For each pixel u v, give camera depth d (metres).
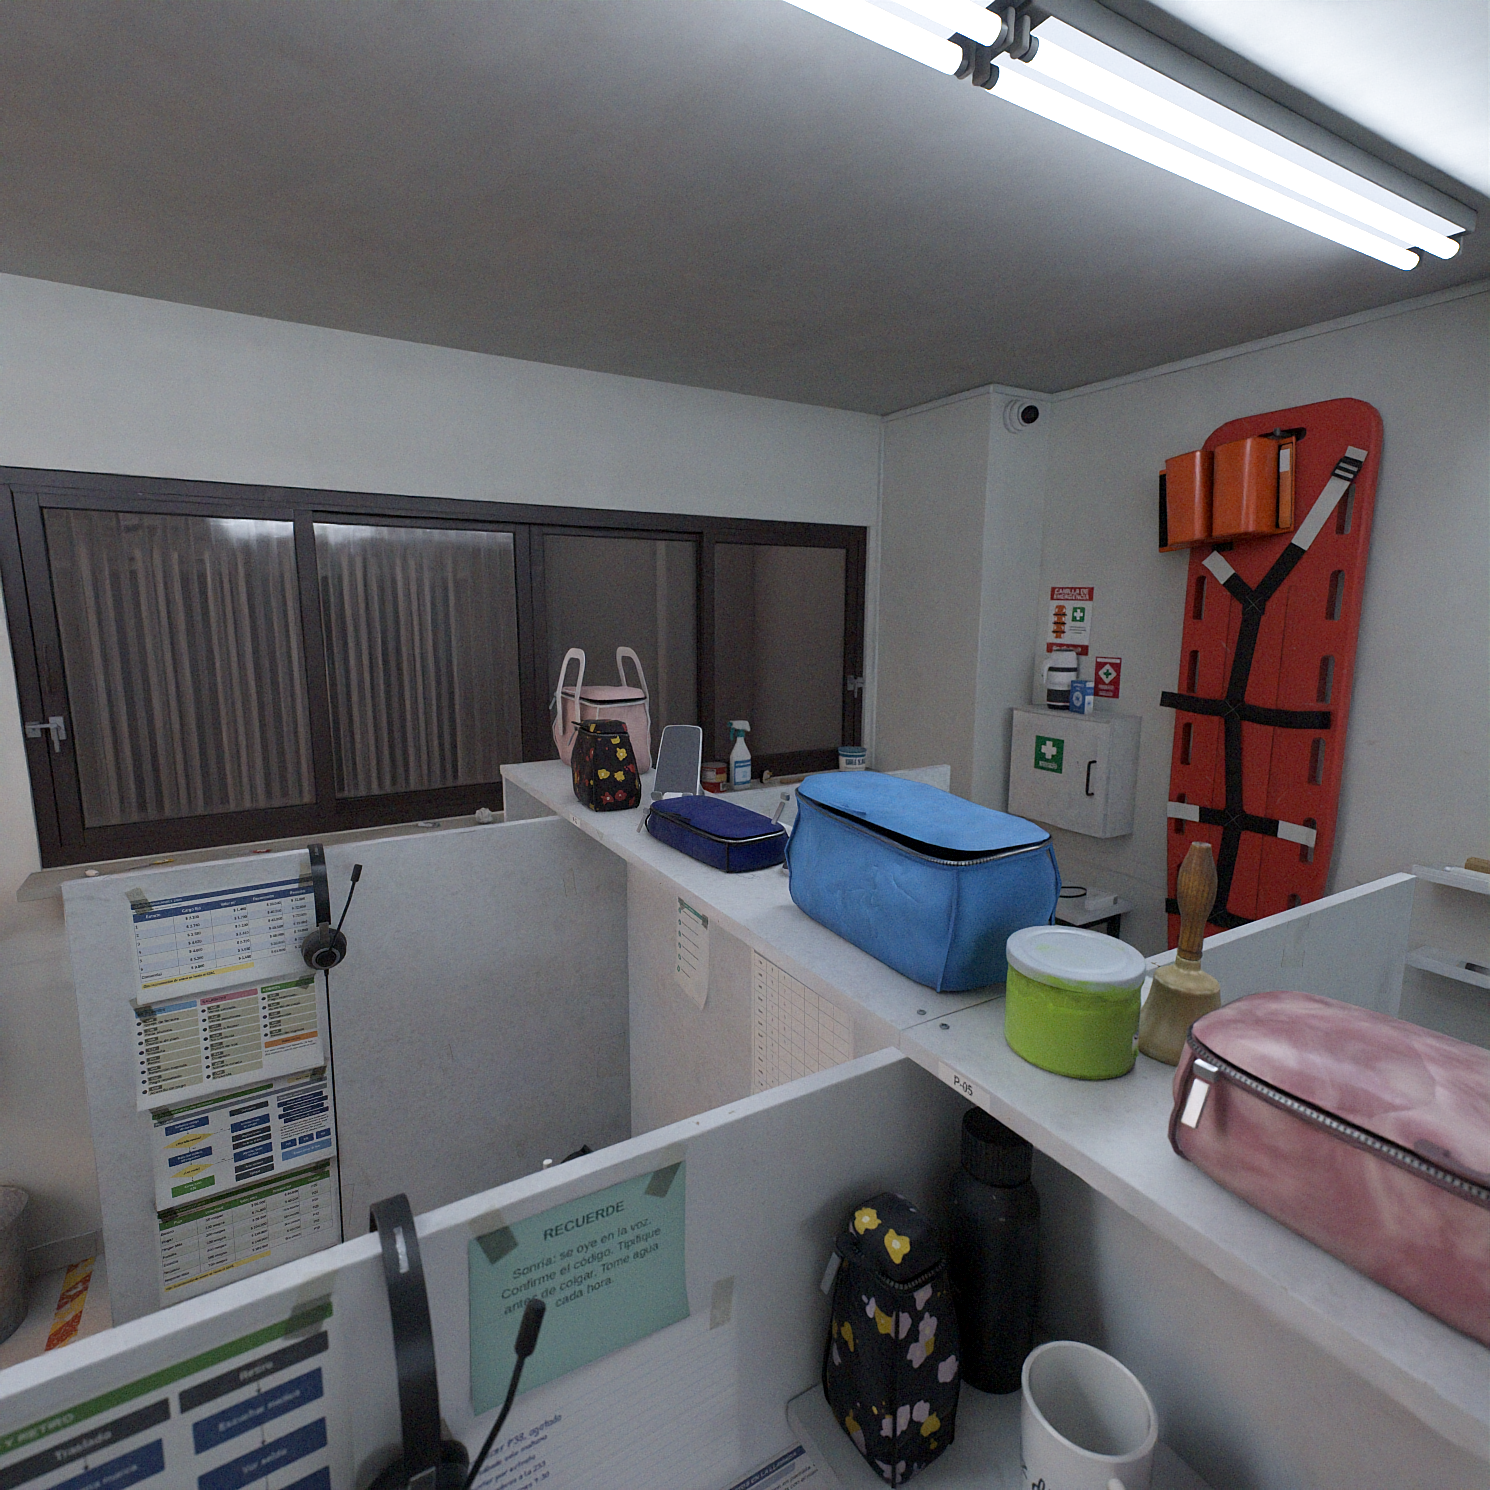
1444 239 1.589
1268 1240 0.445
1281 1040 0.480
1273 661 2.307
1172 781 2.580
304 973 1.192
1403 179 1.464
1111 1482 0.499
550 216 1.617
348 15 1.081
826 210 1.585
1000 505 2.903
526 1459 0.521
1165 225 1.654
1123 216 1.615
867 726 3.482
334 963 1.171
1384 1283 0.412
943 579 3.071
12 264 1.906
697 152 1.386
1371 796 2.211
